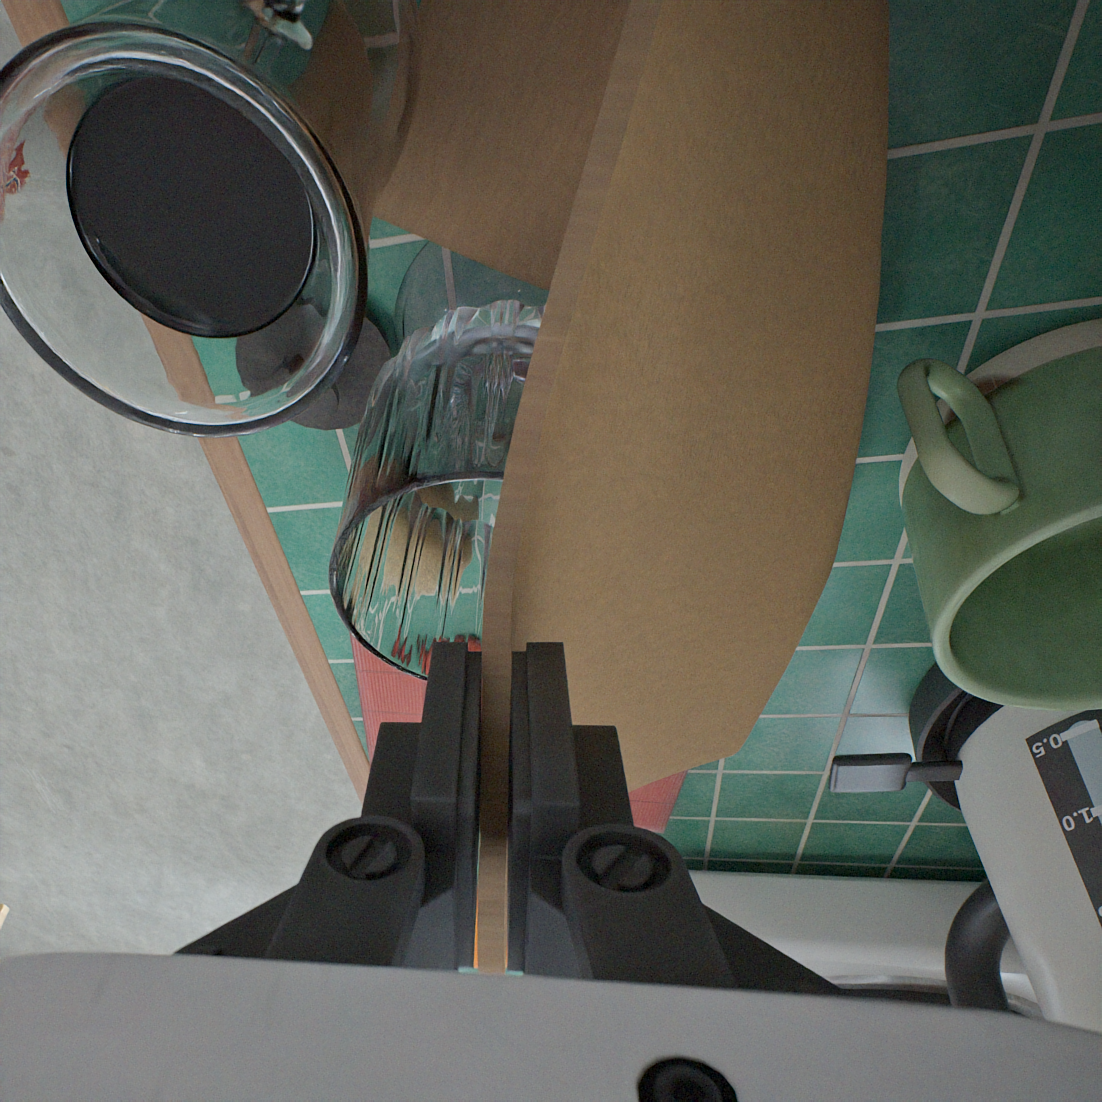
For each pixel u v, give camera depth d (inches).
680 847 21.51
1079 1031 2.20
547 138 9.38
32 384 56.99
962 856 19.72
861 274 7.94
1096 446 9.02
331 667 17.99
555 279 4.54
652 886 3.62
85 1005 2.51
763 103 5.47
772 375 7.46
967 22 8.24
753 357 7.05
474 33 8.81
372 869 3.74
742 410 7.34
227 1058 2.32
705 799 19.61
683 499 7.23
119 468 61.61
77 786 103.14
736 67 4.98
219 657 77.72
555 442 4.92
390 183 10.02
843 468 9.54
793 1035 2.24
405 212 10.21
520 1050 2.26
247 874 115.69
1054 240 9.57
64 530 67.74
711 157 5.17
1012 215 9.45
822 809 19.15
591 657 7.09
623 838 3.79
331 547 15.21
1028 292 10.04
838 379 8.47
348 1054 2.29
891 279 10.18
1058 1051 2.15
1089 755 12.31
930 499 10.66
